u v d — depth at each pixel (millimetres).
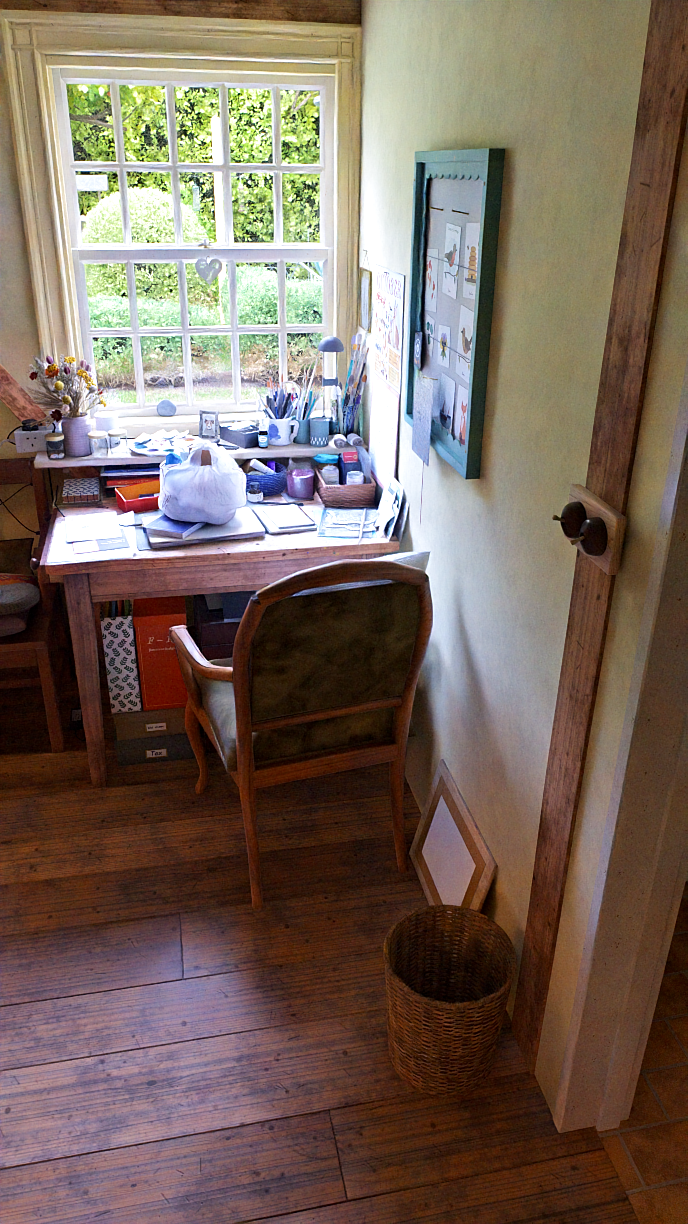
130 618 2669
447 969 2015
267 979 2136
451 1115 1833
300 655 2041
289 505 2827
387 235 2547
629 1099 1796
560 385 1531
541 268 1567
